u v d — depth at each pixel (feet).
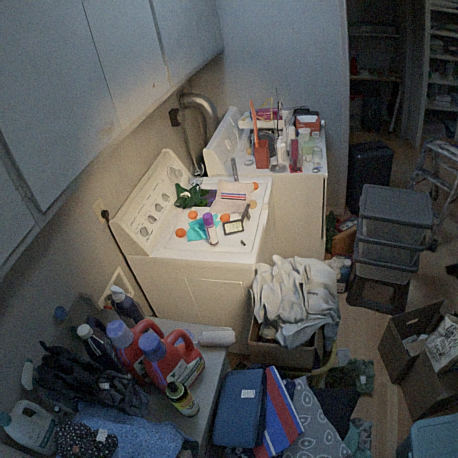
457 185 6.475
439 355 3.947
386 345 5.528
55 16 2.110
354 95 12.062
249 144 7.194
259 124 6.359
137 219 4.974
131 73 3.368
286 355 3.967
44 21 2.010
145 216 5.138
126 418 2.834
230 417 3.140
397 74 10.936
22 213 2.105
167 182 5.845
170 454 2.461
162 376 2.835
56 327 3.760
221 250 4.791
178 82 4.760
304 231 6.851
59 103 2.367
